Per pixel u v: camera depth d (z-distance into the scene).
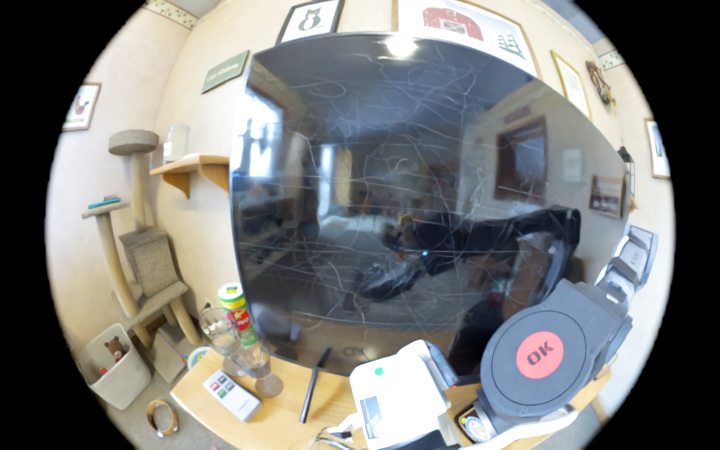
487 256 0.176
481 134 0.144
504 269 0.176
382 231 0.185
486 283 0.184
